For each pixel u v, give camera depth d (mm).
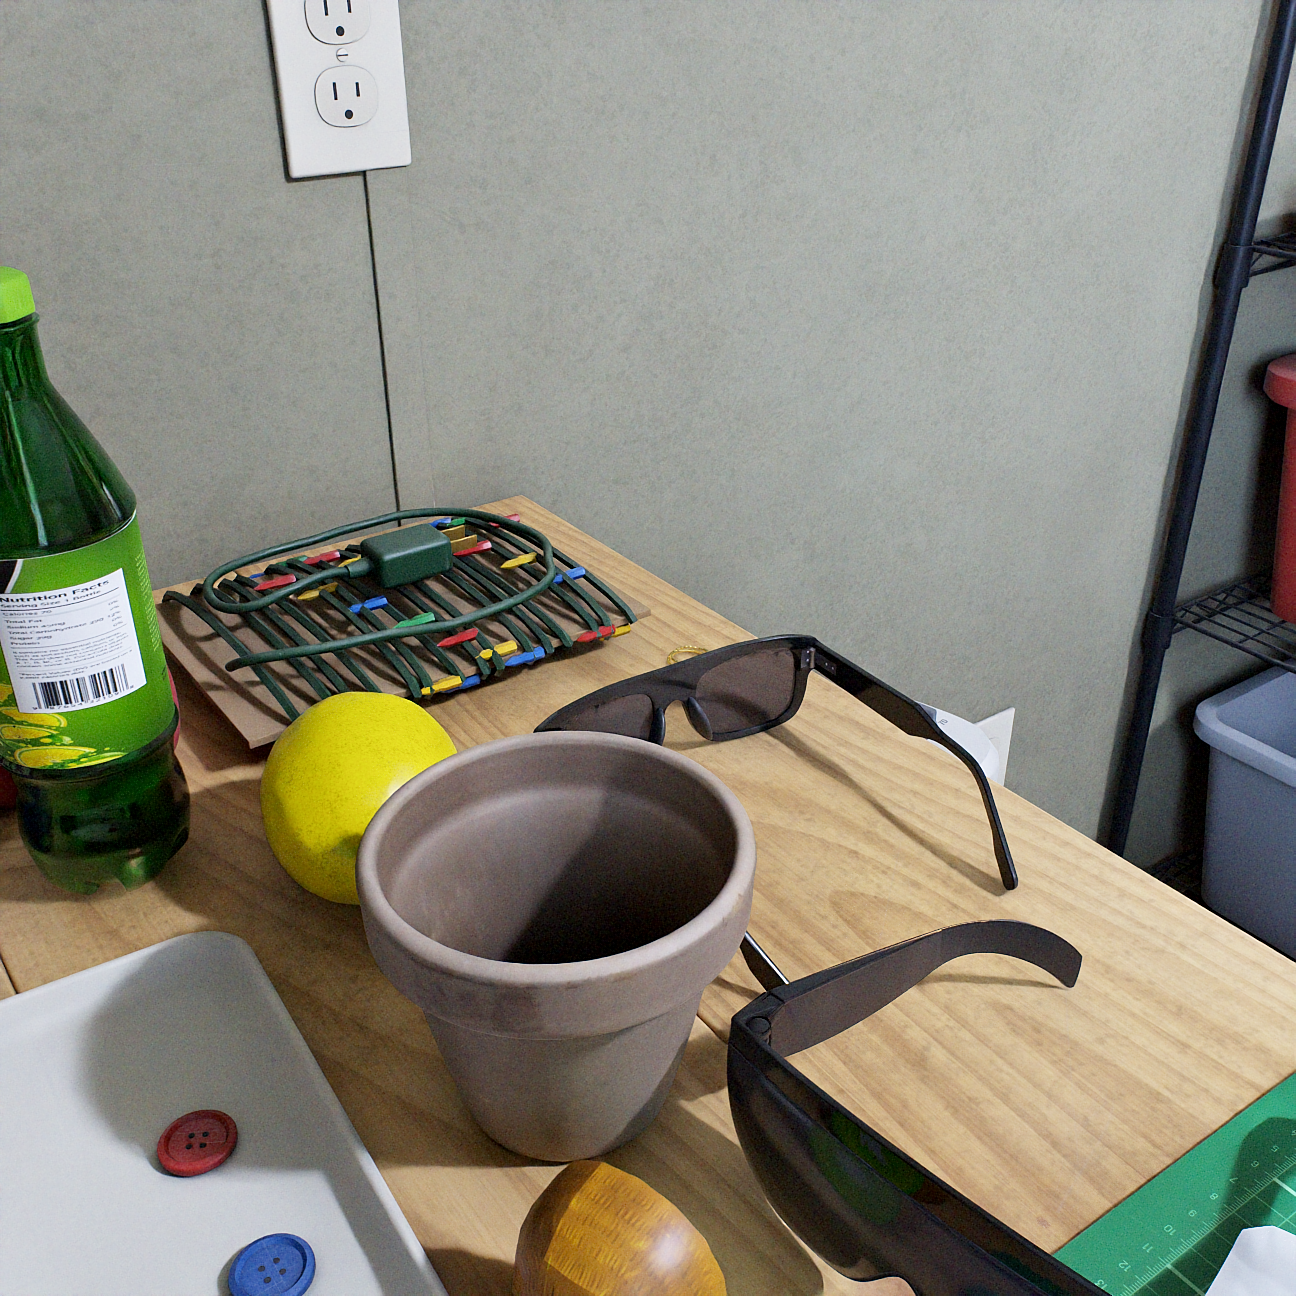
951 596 1201
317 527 812
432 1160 418
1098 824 1521
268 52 693
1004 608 1255
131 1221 396
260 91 698
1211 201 1193
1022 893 528
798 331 974
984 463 1155
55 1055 451
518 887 450
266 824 499
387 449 819
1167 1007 475
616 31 800
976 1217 332
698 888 421
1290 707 1544
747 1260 388
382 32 716
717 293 918
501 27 758
